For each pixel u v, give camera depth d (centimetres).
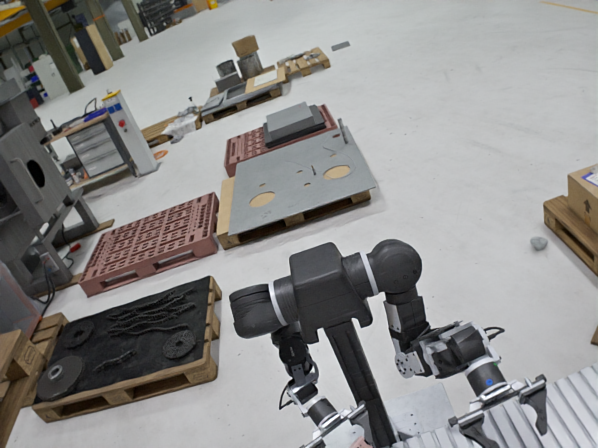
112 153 572.7
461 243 273.9
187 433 222.9
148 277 366.6
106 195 574.5
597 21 521.6
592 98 363.9
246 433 212.3
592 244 214.2
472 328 78.1
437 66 558.2
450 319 228.9
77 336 302.3
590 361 178.8
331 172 376.9
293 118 467.6
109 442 232.3
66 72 1905.2
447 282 251.3
